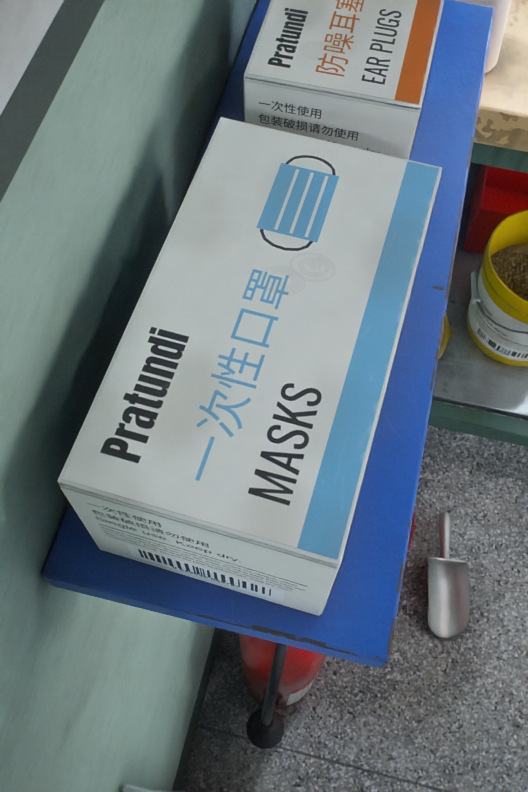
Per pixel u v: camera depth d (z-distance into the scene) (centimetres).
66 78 26.5
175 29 36.9
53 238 28.3
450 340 138.4
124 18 30.4
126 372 29.8
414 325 40.9
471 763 124.0
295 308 31.2
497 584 137.1
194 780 122.3
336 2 39.0
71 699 45.0
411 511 36.3
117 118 32.0
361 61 37.0
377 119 36.8
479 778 123.0
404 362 39.9
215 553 29.7
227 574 32.1
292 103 37.2
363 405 29.2
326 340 30.5
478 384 134.4
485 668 130.6
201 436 28.6
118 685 57.3
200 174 34.3
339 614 34.0
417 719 126.8
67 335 31.8
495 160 80.4
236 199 33.7
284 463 28.1
